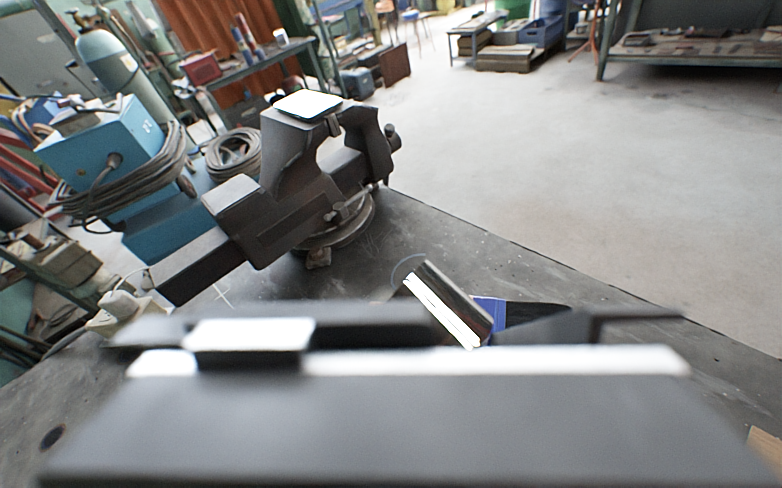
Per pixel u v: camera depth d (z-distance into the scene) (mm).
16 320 2061
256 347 58
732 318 1228
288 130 544
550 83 3082
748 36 2352
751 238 1444
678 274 1405
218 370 59
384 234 630
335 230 614
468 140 2679
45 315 2131
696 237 1515
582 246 1634
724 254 1421
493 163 2352
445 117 3102
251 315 67
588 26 3601
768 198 1573
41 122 1527
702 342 363
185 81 3181
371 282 548
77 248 1474
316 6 3196
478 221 1950
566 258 1606
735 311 1243
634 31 2930
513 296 463
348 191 679
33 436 489
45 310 2173
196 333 62
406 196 704
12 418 523
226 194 546
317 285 574
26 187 3217
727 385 329
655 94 2494
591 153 2160
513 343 123
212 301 610
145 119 1256
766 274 1315
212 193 562
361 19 4502
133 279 2397
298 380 55
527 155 2321
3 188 2181
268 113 611
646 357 56
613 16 2534
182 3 3244
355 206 641
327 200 616
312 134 503
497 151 2454
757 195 1601
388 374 55
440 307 151
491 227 1887
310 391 53
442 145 2724
